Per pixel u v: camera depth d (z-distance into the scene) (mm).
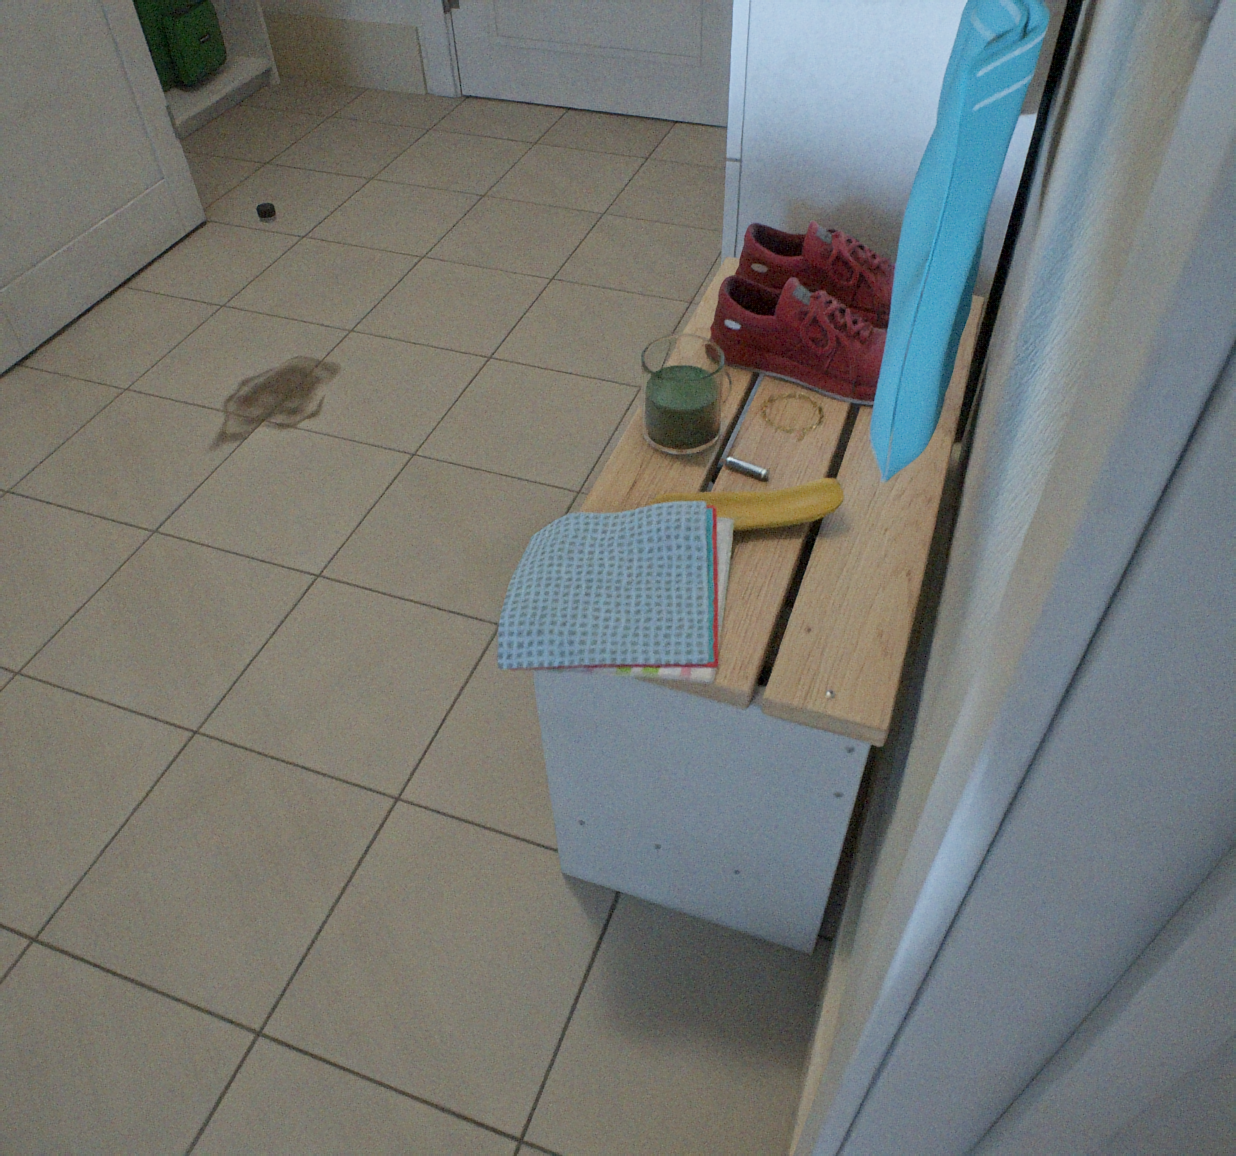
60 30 1853
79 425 1805
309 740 1322
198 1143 991
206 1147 988
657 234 2232
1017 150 1133
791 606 1261
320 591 1507
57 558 1570
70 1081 1034
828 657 823
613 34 2536
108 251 2071
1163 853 254
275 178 2477
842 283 1124
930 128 1150
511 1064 1037
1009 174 1154
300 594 1504
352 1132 995
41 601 1507
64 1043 1060
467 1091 1020
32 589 1525
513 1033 1059
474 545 1566
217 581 1526
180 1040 1060
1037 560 245
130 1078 1035
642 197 2357
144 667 1414
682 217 2285
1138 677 216
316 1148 986
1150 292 182
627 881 1136
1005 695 245
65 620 1479
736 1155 973
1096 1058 318
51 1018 1079
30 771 1298
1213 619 198
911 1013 376
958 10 1057
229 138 2651
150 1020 1076
